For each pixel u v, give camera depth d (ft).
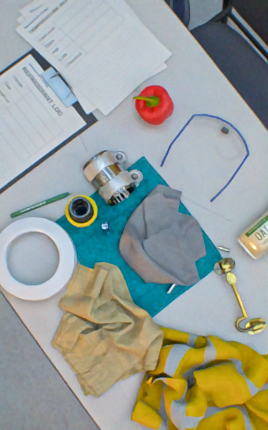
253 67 6.190
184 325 5.065
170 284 5.090
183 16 7.152
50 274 5.116
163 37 5.350
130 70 5.302
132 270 5.104
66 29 5.346
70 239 5.054
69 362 5.028
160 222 5.134
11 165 5.206
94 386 4.956
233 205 5.178
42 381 7.365
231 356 4.930
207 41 6.220
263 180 5.202
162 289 5.086
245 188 5.195
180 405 4.809
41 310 5.082
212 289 5.099
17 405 7.332
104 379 4.963
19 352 7.405
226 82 5.302
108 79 5.292
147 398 4.961
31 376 7.372
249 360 4.963
